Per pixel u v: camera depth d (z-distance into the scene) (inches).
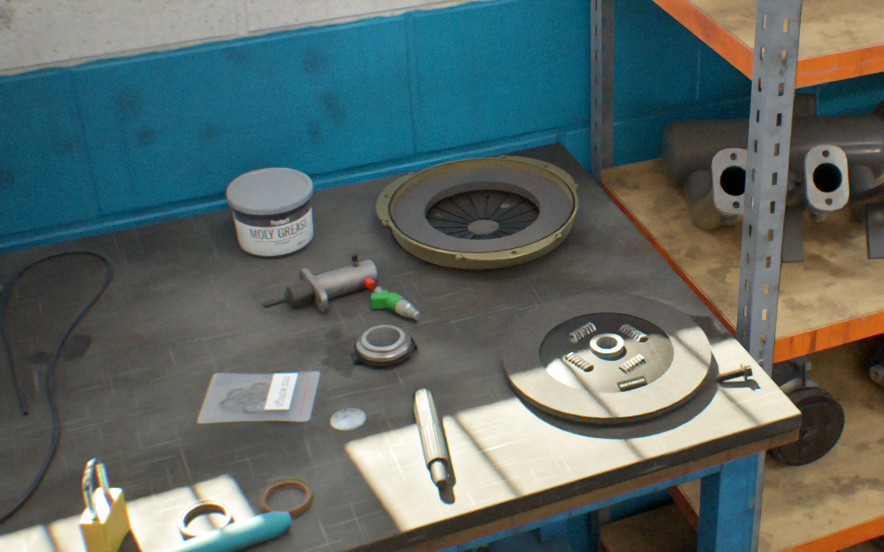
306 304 66.63
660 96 84.48
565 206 72.68
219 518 53.94
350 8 73.34
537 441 58.13
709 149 79.24
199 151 73.49
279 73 73.35
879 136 80.19
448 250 68.24
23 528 53.34
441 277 68.80
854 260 75.06
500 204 74.63
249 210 68.34
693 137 79.34
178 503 54.64
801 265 74.57
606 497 57.33
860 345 93.32
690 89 85.35
